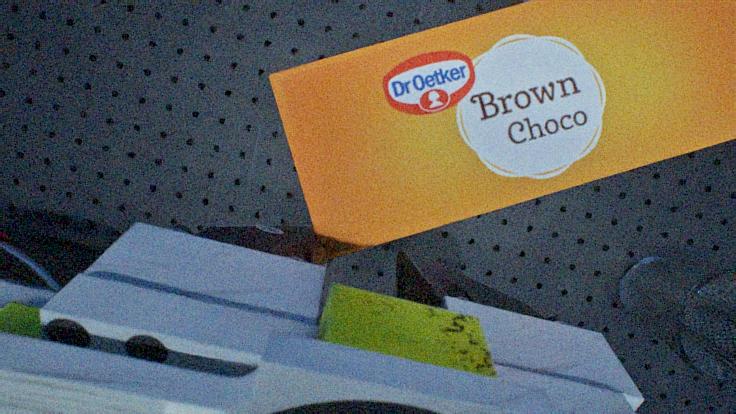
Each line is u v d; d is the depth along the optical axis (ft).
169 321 0.238
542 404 0.219
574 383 0.292
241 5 1.291
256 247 0.351
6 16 1.297
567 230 1.364
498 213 1.359
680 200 1.352
